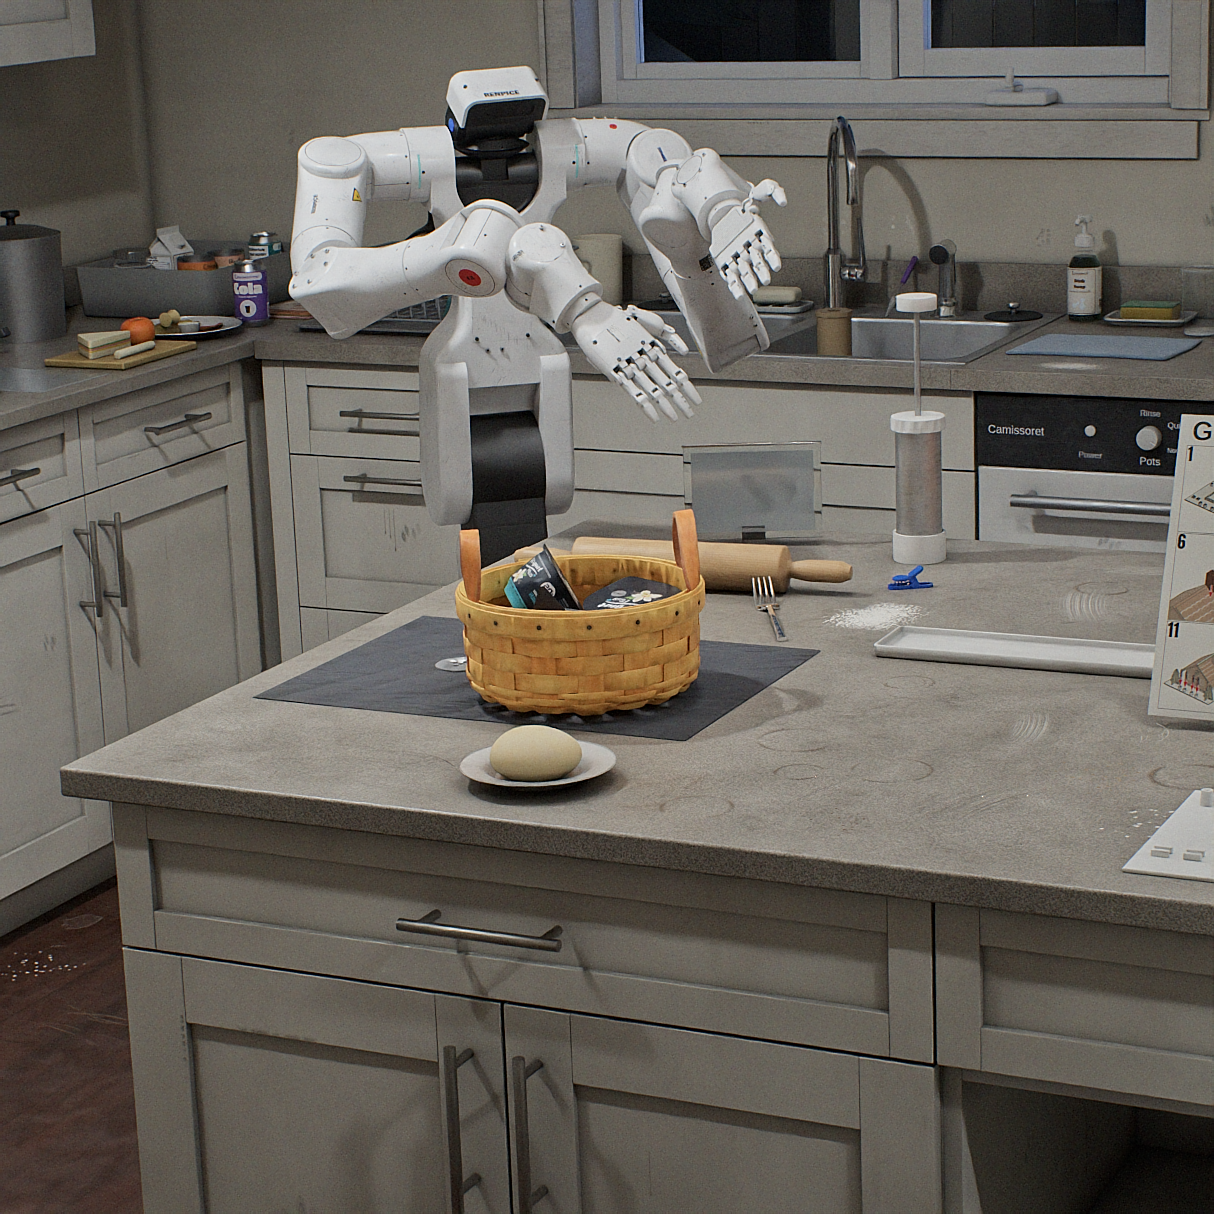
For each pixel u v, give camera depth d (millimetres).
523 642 3009
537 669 3011
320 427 5590
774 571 3503
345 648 3359
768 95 5791
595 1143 2819
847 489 5142
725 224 3772
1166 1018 2534
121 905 2991
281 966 2922
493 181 4182
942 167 5561
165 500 5409
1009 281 5541
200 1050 3001
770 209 5731
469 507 4296
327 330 3926
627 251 5885
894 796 2763
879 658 3232
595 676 3005
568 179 4195
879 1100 2665
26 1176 4225
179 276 5815
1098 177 5436
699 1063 2738
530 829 2728
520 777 2815
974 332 5447
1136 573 3560
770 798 2770
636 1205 2815
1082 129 5415
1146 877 2523
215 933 2948
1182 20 5292
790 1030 2688
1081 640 3223
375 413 5471
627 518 3960
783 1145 2729
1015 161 5497
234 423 5593
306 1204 2988
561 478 4311
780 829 2682
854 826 2682
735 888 2678
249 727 3065
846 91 5719
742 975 2705
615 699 3016
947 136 5529
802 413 5145
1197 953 2499
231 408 5582
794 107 5670
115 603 5293
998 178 5519
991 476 5021
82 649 5215
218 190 6265
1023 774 2813
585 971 2769
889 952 2625
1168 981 2525
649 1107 2783
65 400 5068
